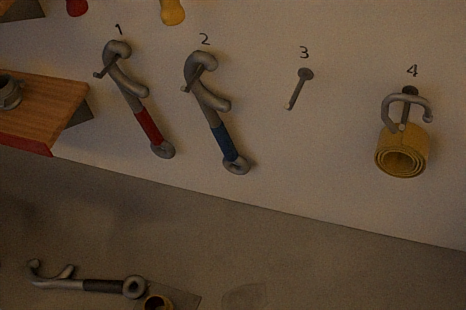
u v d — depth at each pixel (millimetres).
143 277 1051
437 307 921
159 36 811
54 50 934
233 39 762
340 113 804
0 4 723
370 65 707
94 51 896
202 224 1108
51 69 986
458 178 819
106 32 846
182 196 1158
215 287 1017
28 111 954
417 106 733
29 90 990
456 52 634
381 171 877
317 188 984
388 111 719
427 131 764
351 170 905
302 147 903
